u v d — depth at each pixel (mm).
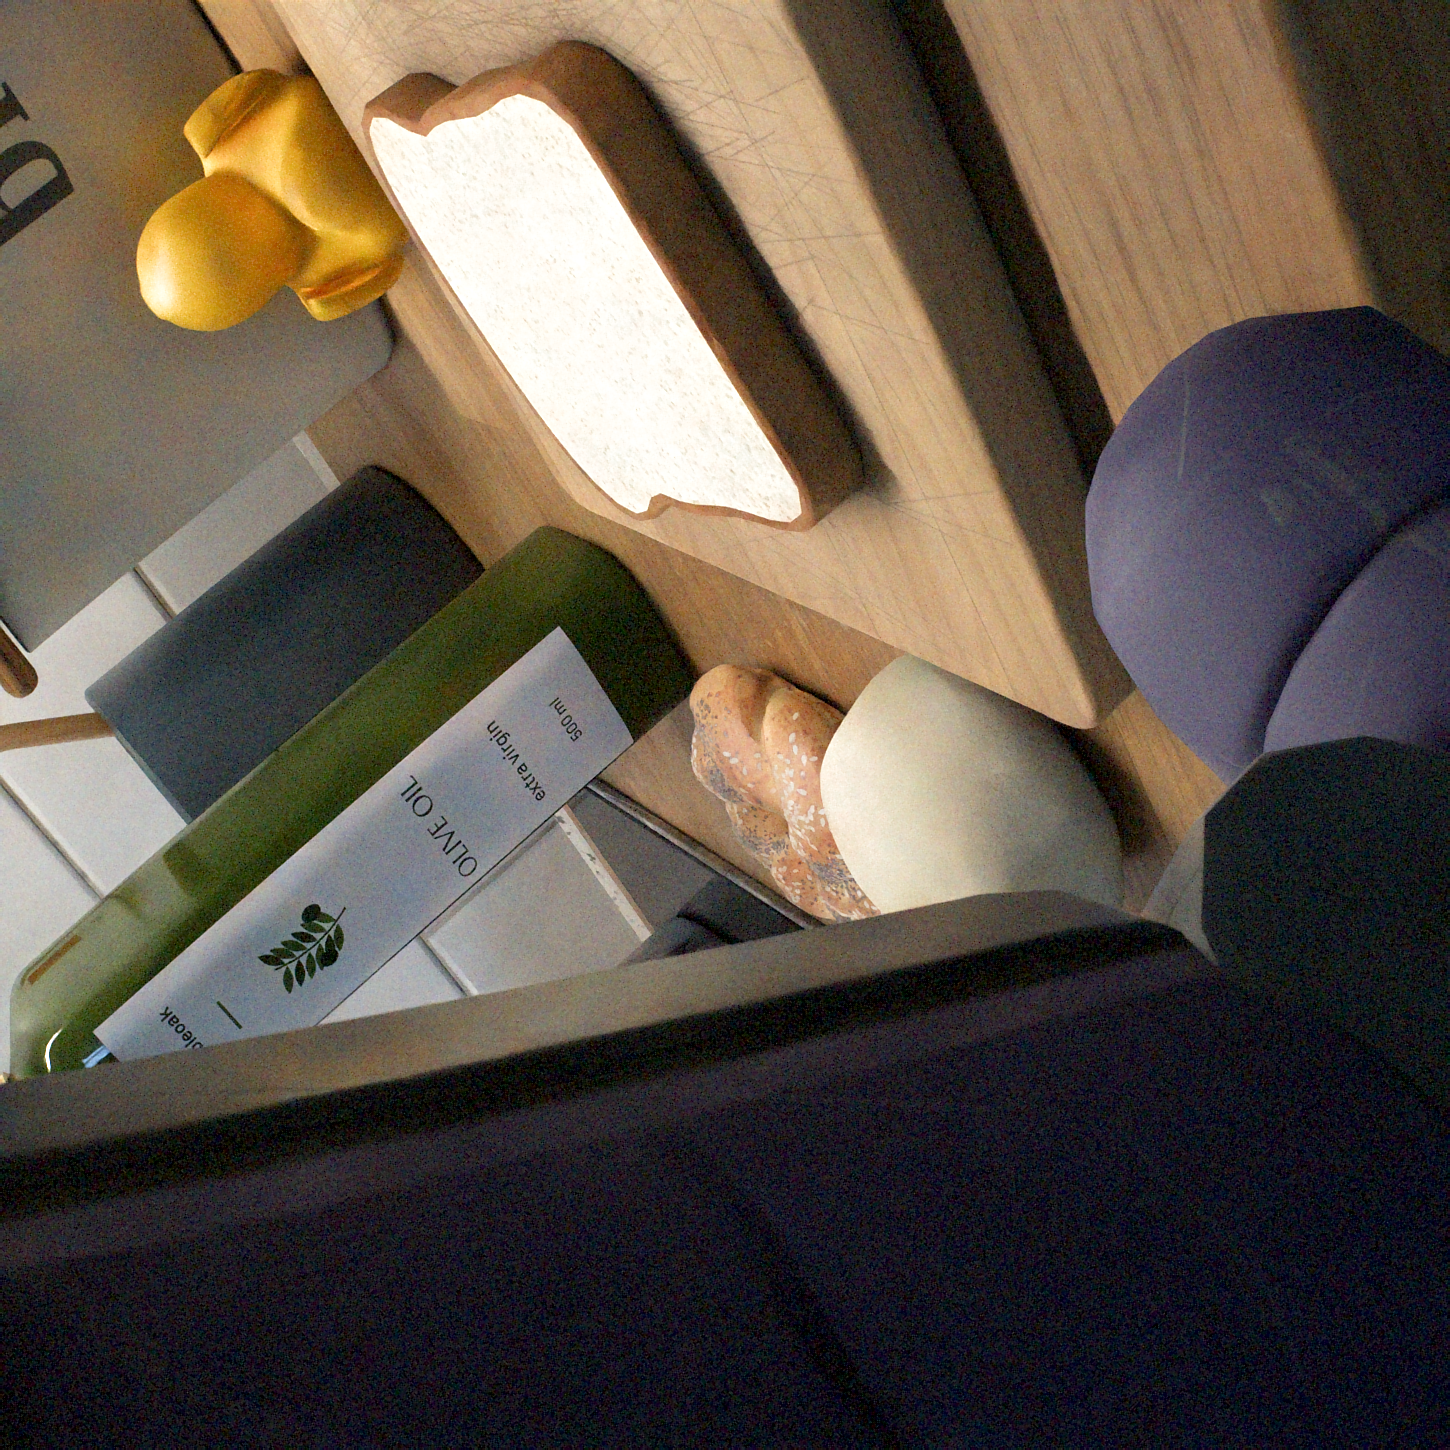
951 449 297
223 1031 510
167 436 523
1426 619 62
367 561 672
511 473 572
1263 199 225
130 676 663
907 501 324
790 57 252
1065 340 283
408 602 671
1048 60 238
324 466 781
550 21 299
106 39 479
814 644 467
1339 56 206
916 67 260
